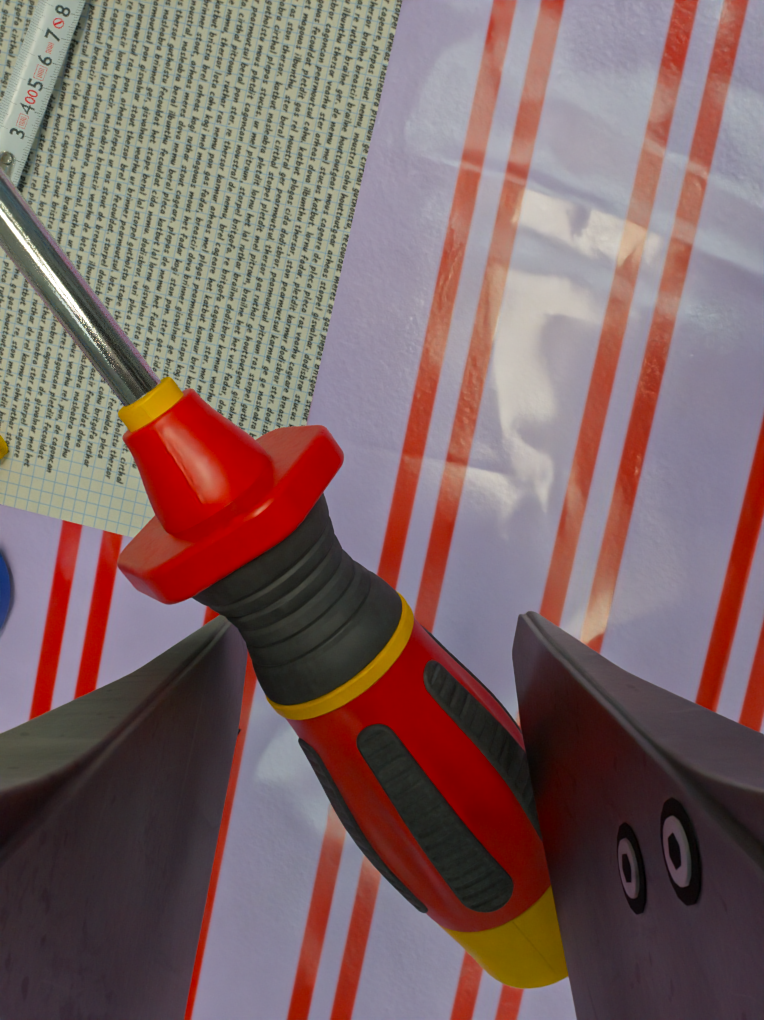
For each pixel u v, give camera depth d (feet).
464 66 1.111
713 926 0.220
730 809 0.214
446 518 1.152
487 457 1.141
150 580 0.368
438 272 1.131
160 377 1.175
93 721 0.286
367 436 1.155
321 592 0.404
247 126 1.141
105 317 0.372
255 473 0.389
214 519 0.374
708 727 0.279
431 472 1.150
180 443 0.378
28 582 1.214
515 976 0.480
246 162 1.145
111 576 1.202
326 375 1.154
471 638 1.160
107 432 1.187
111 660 1.210
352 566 0.423
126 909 0.283
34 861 0.211
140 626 1.203
